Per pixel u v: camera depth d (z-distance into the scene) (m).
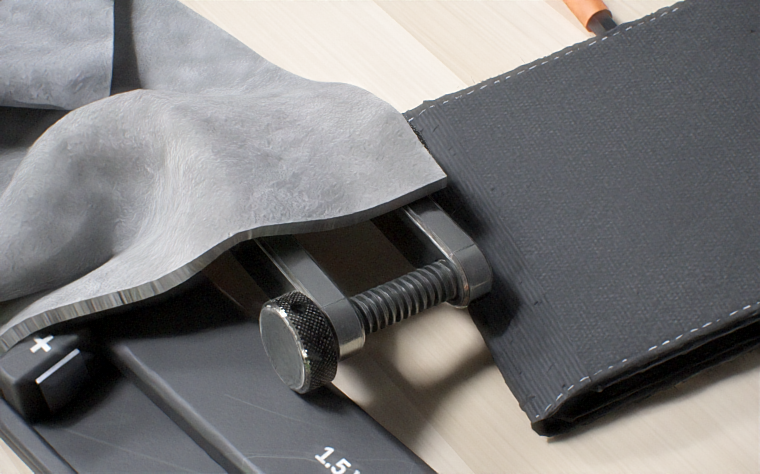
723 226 0.400
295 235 0.434
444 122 0.434
